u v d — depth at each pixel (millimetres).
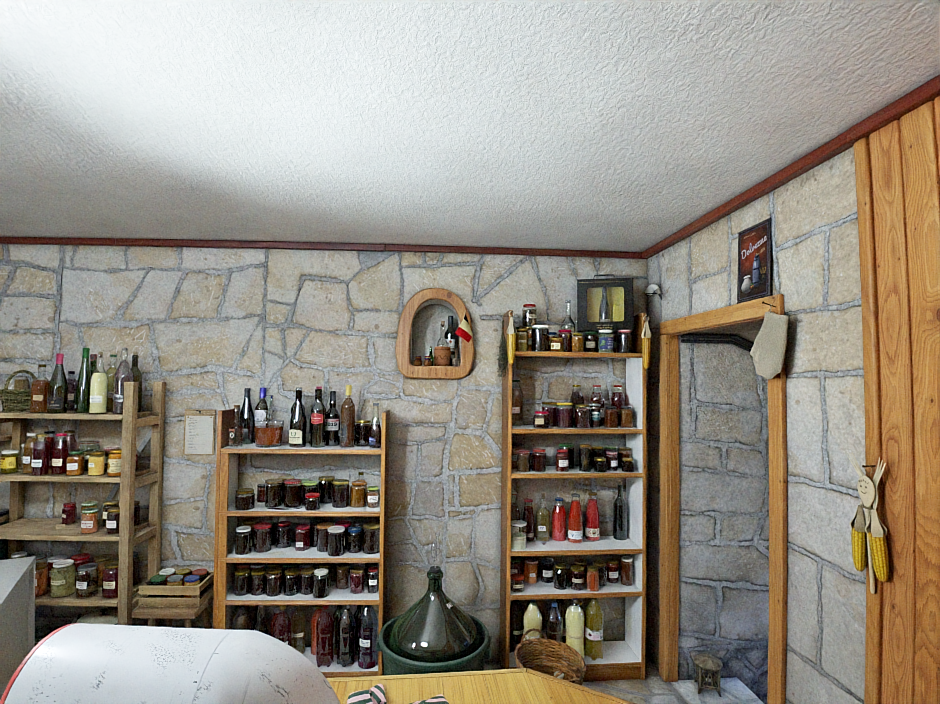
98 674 338
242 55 1102
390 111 1345
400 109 1334
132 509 2294
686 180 1779
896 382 1243
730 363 2567
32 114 1339
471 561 2669
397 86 1227
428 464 2680
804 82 1165
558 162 1654
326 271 2698
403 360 2671
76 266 2607
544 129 1434
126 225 2380
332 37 1044
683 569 2493
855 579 1377
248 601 2340
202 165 1695
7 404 2308
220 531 2348
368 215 2226
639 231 2409
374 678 1265
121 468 2274
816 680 1501
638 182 1808
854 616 1374
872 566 1272
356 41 1057
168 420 2598
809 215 1584
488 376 2727
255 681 346
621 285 2597
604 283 2619
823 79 1149
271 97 1276
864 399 1332
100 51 1077
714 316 2098
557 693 1211
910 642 1174
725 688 2389
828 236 1507
